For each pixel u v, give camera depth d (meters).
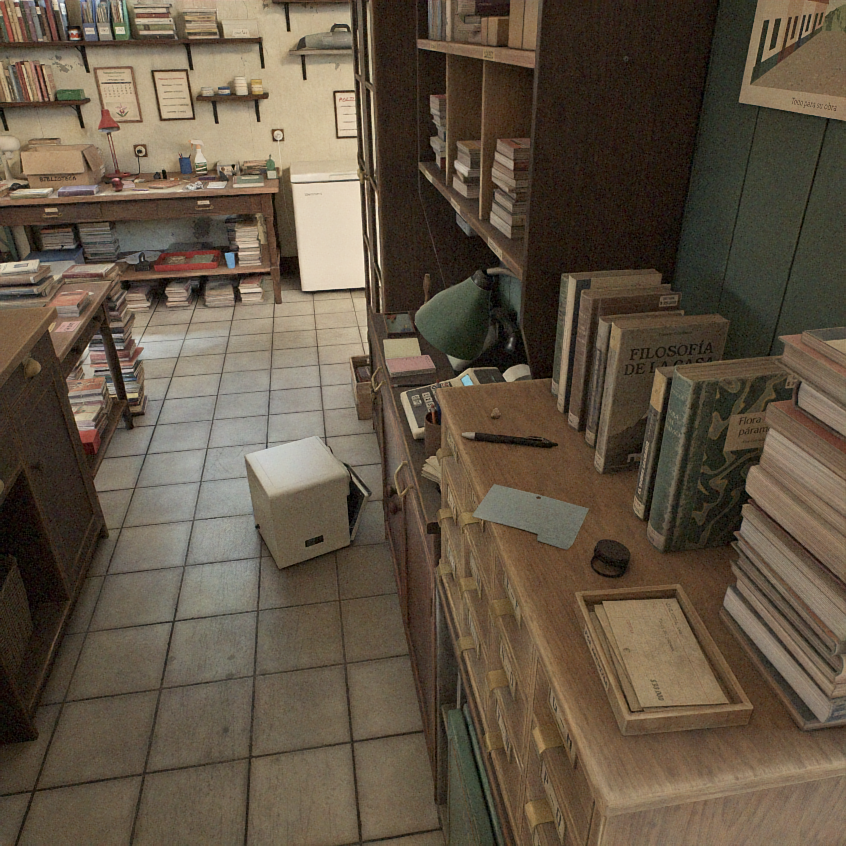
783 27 0.863
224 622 2.380
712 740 0.604
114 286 3.426
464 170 1.628
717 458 0.759
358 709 2.071
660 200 1.117
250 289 5.067
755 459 0.769
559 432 1.059
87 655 2.264
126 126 5.028
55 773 1.907
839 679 0.580
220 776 1.892
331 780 1.877
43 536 2.202
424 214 2.227
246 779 1.883
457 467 1.106
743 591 0.695
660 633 0.693
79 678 2.184
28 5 4.427
